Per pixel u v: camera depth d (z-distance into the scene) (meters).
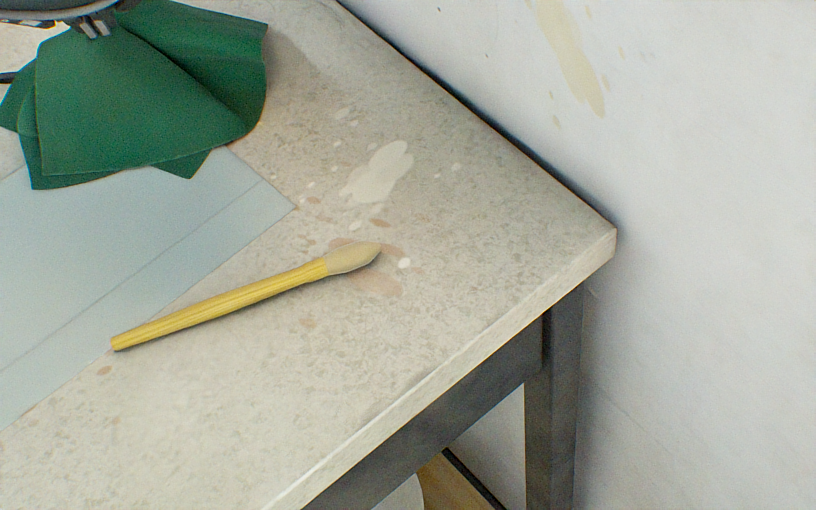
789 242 0.720
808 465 0.860
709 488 1.014
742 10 0.635
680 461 1.029
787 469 0.887
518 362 0.935
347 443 0.775
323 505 0.854
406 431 0.873
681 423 0.983
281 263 0.862
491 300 0.828
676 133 0.746
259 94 0.958
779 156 0.680
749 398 0.869
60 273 0.874
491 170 0.896
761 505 0.956
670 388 0.961
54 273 0.874
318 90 0.959
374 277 0.848
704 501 1.038
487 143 0.911
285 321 0.833
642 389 1.005
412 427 0.876
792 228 0.710
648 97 0.748
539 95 0.854
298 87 0.963
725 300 0.816
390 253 0.859
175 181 0.915
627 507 1.195
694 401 0.941
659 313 0.902
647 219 0.835
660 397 0.986
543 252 0.848
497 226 0.865
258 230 0.881
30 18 0.705
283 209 0.890
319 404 0.792
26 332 0.846
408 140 0.920
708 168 0.741
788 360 0.798
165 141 0.921
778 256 0.737
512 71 0.865
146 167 0.926
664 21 0.691
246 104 0.955
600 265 0.875
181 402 0.802
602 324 0.992
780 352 0.800
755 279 0.772
